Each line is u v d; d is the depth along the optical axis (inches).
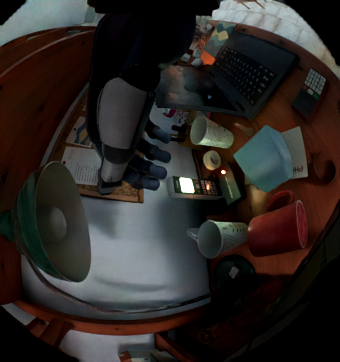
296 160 6.49
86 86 24.21
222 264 10.72
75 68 15.40
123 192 15.50
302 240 3.99
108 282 10.03
